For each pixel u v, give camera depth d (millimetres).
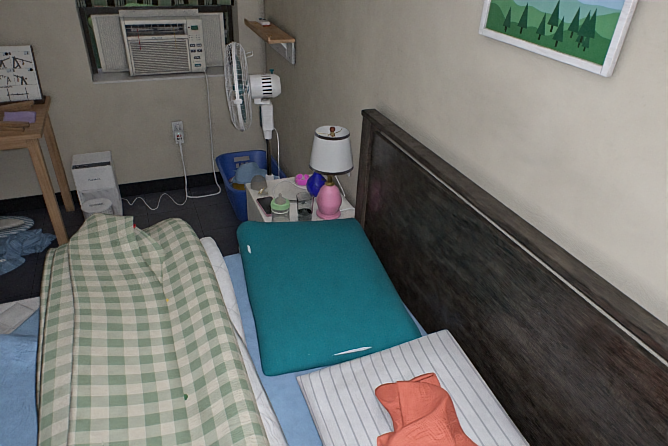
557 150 1070
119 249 1527
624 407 954
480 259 1308
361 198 1943
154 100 3066
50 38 2684
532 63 1095
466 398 1178
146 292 1403
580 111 998
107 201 2893
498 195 1277
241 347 1363
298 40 2536
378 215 1859
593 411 1030
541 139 1107
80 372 1091
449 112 1416
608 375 977
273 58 3025
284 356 1335
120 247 1531
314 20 2280
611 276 995
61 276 1410
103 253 1510
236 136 3403
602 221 993
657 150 862
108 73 3037
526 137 1149
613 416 983
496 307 1278
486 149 1291
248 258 1677
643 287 932
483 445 1081
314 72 2395
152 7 2958
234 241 2931
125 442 997
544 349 1136
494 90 1224
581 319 1018
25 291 2469
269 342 1365
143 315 1322
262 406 1210
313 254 1637
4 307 1564
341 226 1793
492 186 1293
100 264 1466
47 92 2815
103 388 1083
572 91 1008
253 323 1550
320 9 2190
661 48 826
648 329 864
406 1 1529
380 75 1769
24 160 2957
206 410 1084
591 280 977
